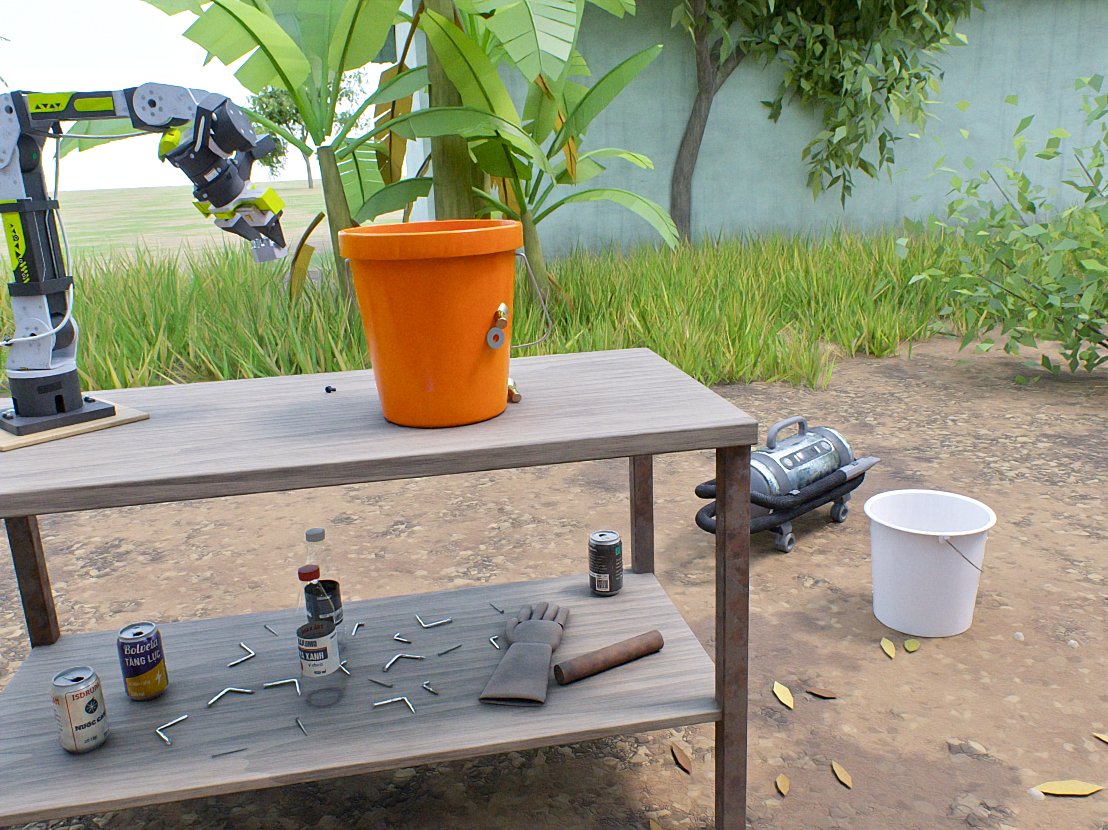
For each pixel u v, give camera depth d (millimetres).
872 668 1986
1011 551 2521
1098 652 2008
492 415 1365
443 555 2661
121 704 1524
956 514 2213
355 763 1347
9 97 1291
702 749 1741
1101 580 2334
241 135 1284
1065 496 2891
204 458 1242
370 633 1720
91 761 1378
